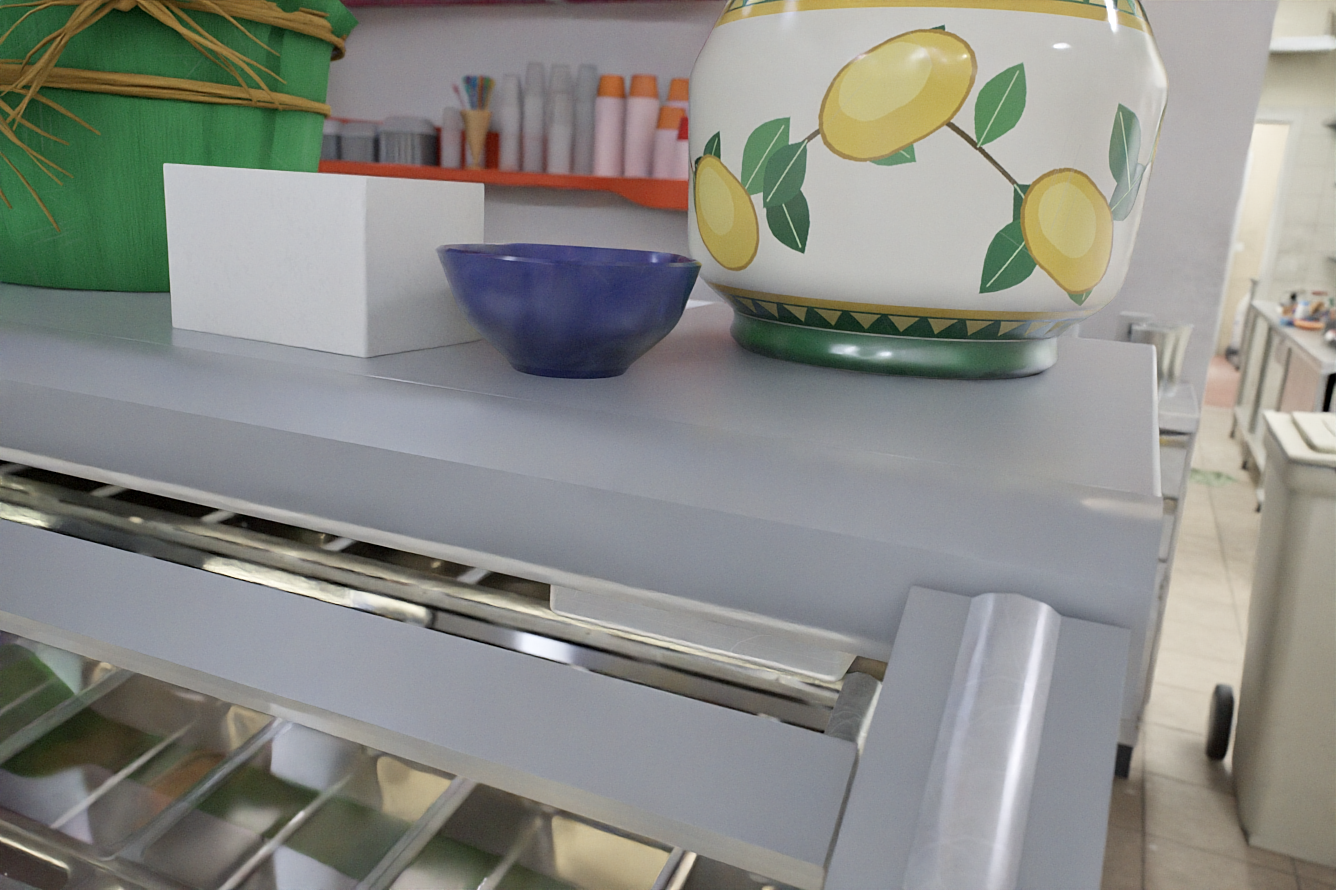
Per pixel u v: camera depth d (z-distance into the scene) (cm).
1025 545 29.6
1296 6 734.5
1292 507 221.8
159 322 52.9
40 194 61.5
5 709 141.5
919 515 30.9
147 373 43.7
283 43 65.1
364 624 36.8
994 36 43.0
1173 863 231.8
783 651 40.5
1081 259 46.8
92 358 45.2
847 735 33.6
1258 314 620.4
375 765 129.8
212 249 49.2
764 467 33.2
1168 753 279.1
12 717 141.0
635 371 46.8
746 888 110.6
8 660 141.6
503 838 115.6
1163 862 231.9
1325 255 715.2
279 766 118.6
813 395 43.5
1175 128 276.0
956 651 28.5
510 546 36.5
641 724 31.9
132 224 62.6
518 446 36.4
